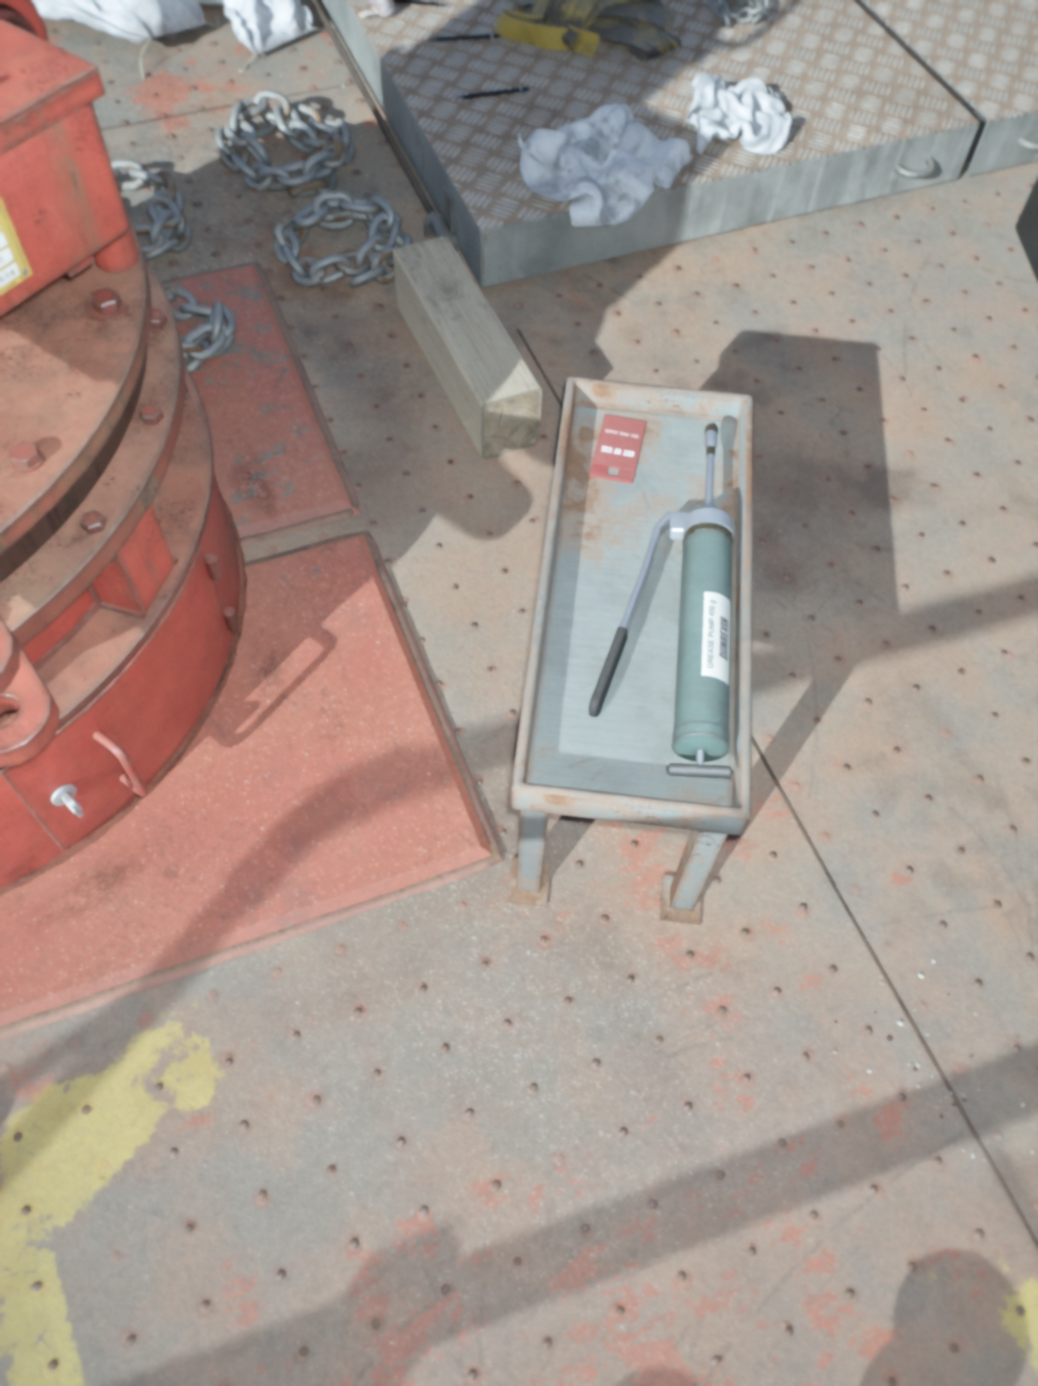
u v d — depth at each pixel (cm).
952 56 216.6
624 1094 123.3
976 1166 120.4
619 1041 126.4
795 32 219.6
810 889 136.9
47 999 125.3
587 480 135.6
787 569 163.7
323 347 185.9
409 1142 120.0
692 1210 117.2
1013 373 187.8
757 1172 119.4
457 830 137.7
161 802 138.5
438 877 135.4
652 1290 113.1
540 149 189.3
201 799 138.9
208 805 138.5
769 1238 116.0
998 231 208.5
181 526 129.8
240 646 151.3
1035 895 137.4
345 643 152.1
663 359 187.0
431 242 182.6
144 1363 108.4
